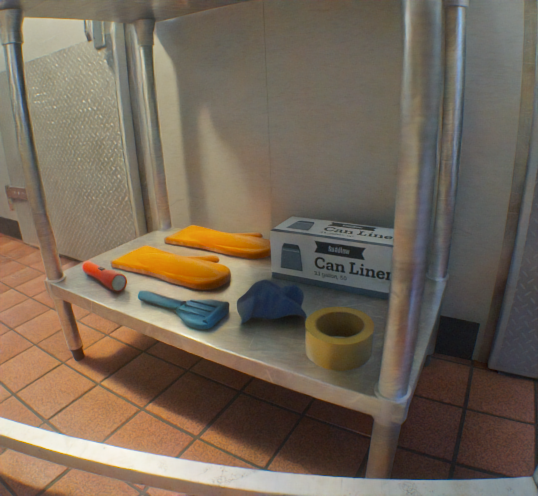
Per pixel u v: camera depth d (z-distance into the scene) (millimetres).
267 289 701
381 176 887
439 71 353
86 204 1434
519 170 725
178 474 511
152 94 1055
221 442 732
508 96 689
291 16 853
